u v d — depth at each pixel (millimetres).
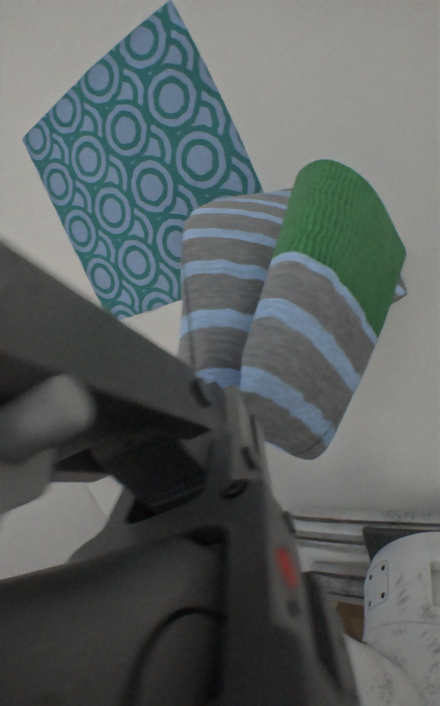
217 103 266
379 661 209
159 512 77
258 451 98
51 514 617
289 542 53
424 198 220
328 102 226
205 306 141
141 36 269
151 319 405
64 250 431
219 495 59
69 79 324
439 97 187
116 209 364
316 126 238
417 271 243
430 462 296
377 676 195
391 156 220
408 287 252
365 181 142
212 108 270
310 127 240
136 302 404
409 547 283
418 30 174
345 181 138
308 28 208
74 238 412
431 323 252
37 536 594
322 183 138
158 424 54
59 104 342
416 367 272
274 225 182
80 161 360
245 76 246
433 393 272
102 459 68
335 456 351
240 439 81
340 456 347
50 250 445
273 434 140
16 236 469
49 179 394
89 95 319
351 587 375
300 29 211
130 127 314
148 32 264
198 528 55
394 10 176
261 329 121
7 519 566
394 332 271
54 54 319
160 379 55
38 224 436
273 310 122
